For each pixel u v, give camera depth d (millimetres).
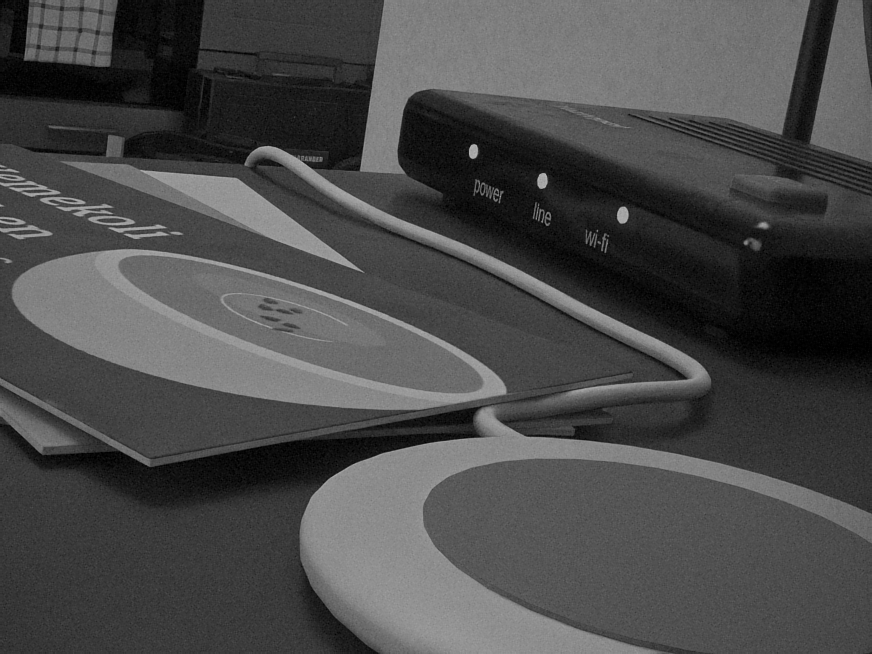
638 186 420
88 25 4234
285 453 274
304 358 301
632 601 210
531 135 469
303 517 230
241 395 276
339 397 282
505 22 820
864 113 621
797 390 365
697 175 430
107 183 430
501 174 476
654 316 414
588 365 320
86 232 375
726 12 685
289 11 4580
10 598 207
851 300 389
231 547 233
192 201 448
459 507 233
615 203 425
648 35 727
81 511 237
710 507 250
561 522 234
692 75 702
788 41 654
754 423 335
